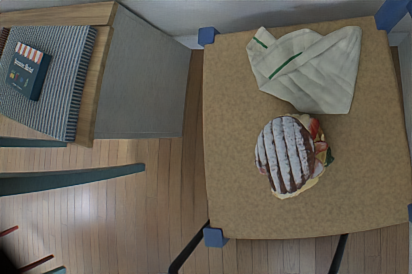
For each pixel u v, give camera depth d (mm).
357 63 425
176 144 787
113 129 482
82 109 412
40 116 367
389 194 345
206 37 462
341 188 354
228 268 602
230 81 432
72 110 387
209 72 440
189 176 741
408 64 788
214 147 385
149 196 701
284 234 324
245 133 395
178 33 788
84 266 533
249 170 369
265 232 325
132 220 654
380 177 358
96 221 633
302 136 311
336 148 381
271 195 352
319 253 630
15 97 383
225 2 580
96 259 558
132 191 703
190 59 922
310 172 297
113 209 665
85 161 737
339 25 469
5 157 691
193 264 601
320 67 416
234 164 373
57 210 625
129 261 578
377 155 373
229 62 447
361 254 623
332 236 655
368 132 390
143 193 704
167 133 716
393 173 359
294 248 639
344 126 396
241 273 596
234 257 622
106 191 693
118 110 511
